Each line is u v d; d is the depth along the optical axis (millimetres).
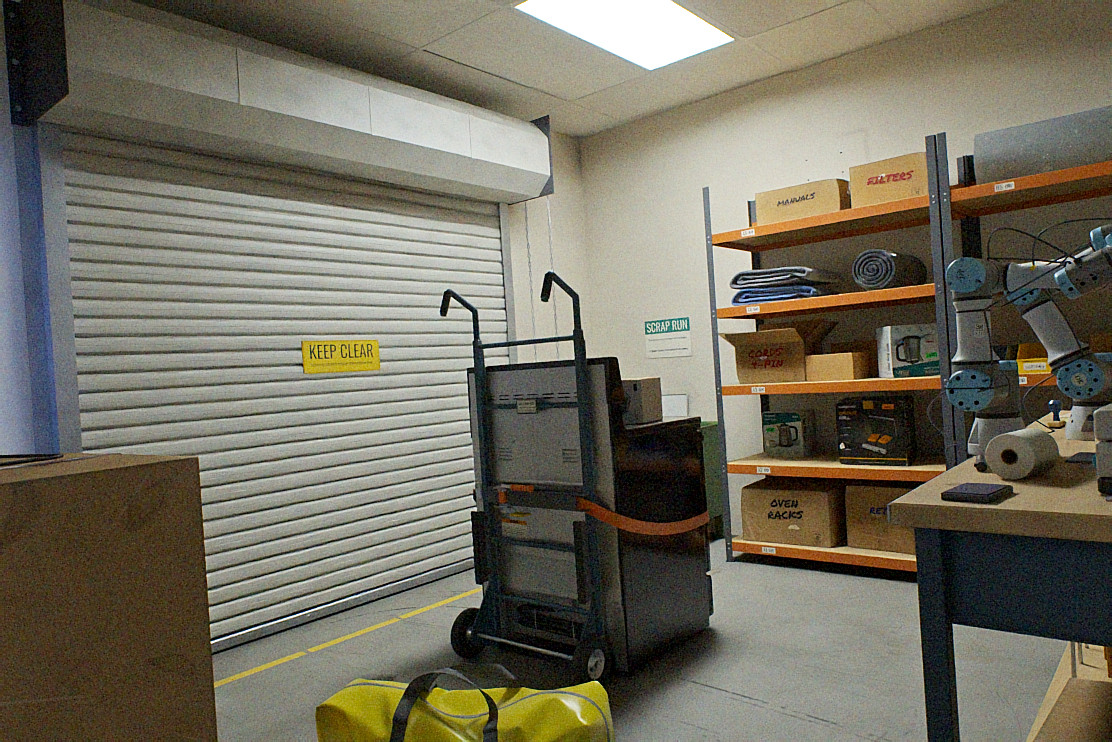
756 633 3183
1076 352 1749
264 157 3590
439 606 3850
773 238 4520
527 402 2990
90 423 3046
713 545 4737
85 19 2755
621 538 2793
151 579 1304
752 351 4287
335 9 3469
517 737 1835
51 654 1180
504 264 4879
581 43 4000
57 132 2993
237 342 3525
